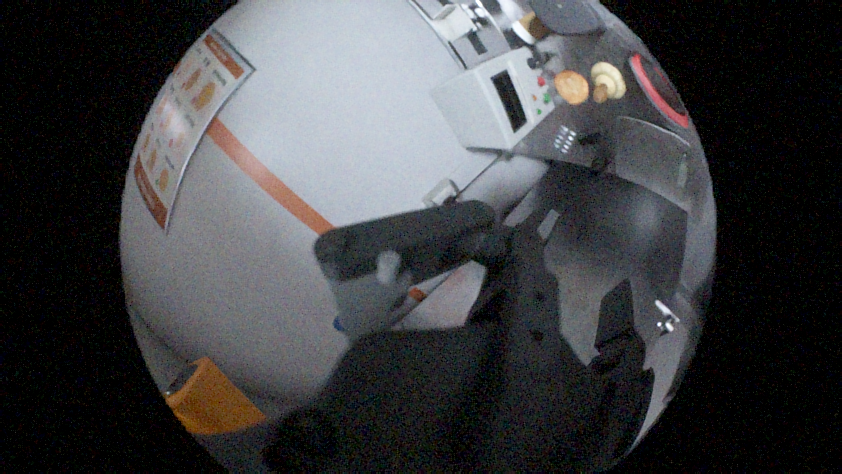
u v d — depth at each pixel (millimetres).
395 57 352
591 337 303
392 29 296
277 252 468
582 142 286
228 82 174
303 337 652
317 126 374
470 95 268
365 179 498
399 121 456
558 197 614
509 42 206
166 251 223
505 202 790
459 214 54
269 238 440
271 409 680
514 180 753
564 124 326
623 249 344
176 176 186
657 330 163
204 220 305
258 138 313
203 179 263
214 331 425
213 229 333
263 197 386
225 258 383
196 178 246
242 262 420
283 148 359
